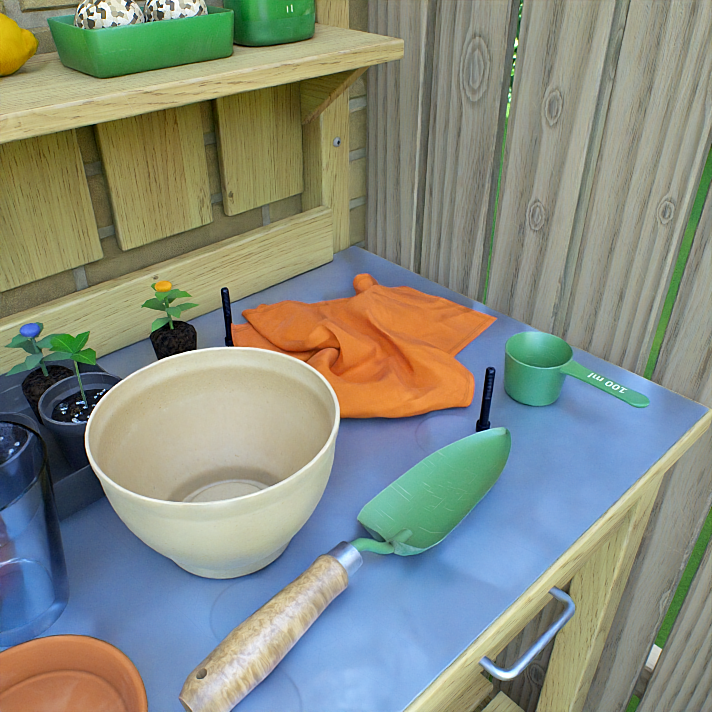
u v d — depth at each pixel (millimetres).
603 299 726
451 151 797
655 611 843
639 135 630
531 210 748
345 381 603
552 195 722
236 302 782
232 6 603
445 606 454
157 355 651
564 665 845
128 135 668
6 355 620
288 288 808
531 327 737
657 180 634
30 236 643
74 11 607
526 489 541
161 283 619
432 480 539
